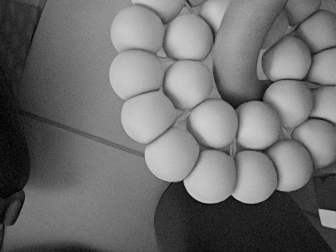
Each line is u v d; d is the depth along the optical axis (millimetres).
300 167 118
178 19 119
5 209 198
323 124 123
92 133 220
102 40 201
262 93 131
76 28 197
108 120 218
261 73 222
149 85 112
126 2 196
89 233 246
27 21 190
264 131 117
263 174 115
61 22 195
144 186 239
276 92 123
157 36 115
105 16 197
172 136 111
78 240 247
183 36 116
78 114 214
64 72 204
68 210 237
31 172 224
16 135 183
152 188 240
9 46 193
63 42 198
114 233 249
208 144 117
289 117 122
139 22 113
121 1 195
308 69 126
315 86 131
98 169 229
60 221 239
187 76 114
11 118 180
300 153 119
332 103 124
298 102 121
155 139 115
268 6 105
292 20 131
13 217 200
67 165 225
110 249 253
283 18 124
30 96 206
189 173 116
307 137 123
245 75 117
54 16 193
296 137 125
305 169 118
